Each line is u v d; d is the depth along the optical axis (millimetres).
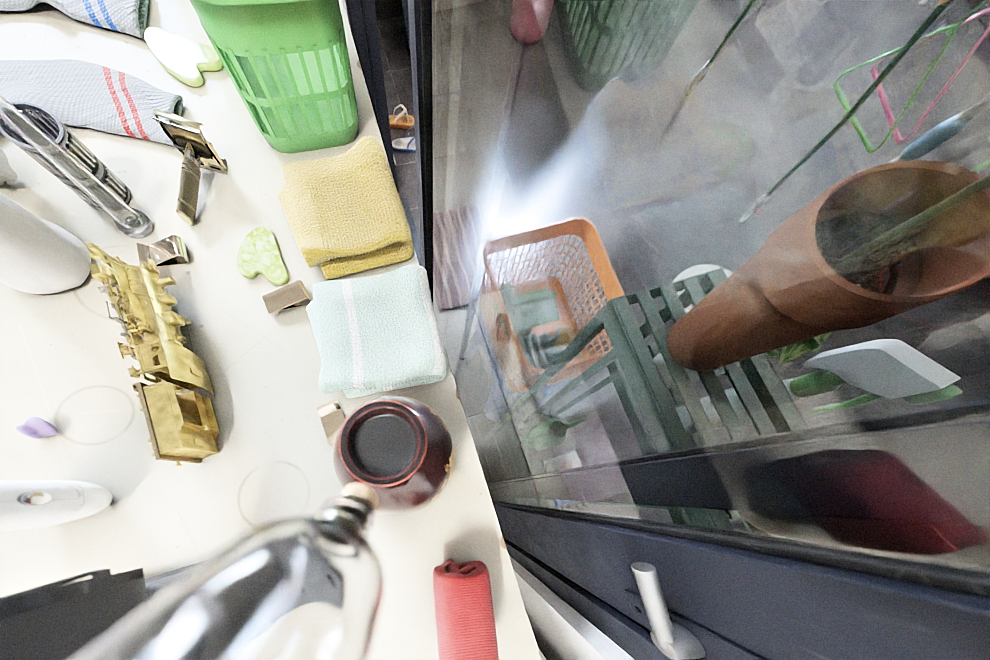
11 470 207
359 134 279
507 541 588
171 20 286
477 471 223
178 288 240
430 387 235
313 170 241
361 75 291
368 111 284
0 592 194
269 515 209
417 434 148
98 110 258
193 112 271
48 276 221
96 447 213
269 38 215
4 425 213
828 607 108
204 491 210
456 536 212
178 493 209
